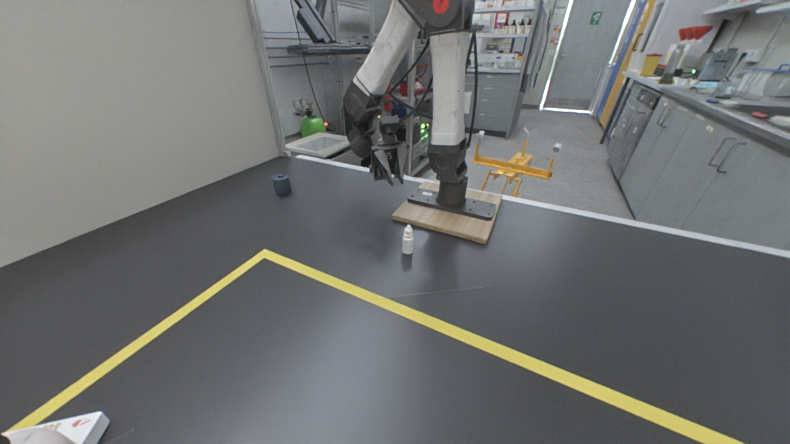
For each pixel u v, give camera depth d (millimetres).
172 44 634
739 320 394
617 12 4900
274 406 300
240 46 772
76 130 533
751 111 1489
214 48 714
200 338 370
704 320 394
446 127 548
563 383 320
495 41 5873
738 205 1115
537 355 350
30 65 467
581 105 5751
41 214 520
